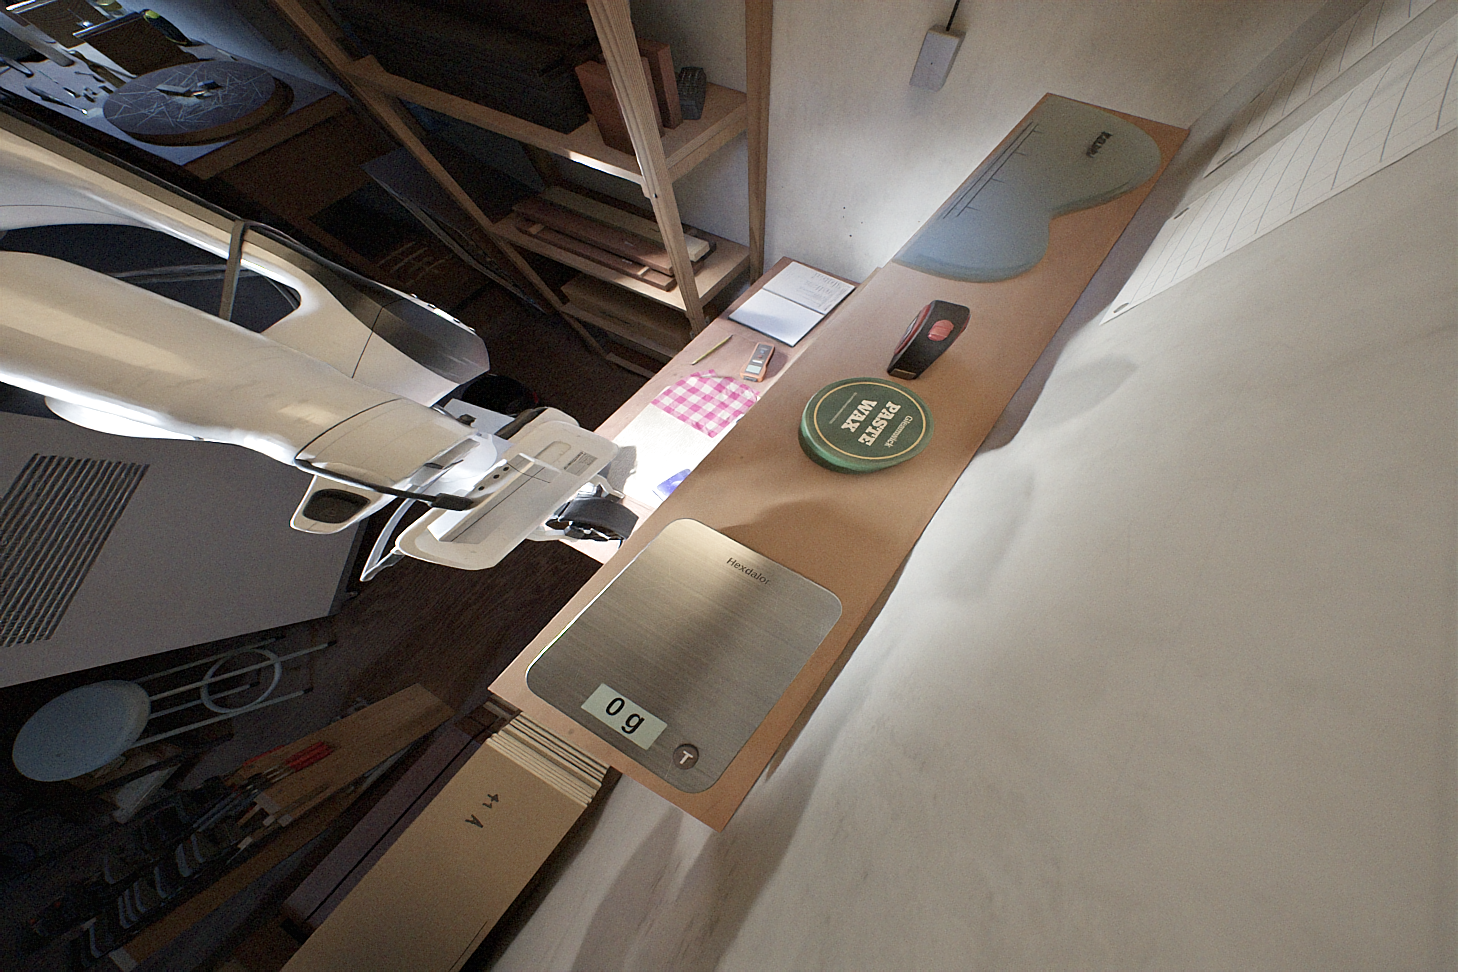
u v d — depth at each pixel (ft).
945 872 0.301
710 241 2.956
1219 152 0.910
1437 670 0.180
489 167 3.649
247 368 0.504
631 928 0.673
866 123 1.851
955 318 0.753
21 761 2.924
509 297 6.392
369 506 0.642
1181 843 0.209
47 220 0.587
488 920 1.340
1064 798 0.269
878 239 2.448
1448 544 0.204
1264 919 0.173
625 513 1.113
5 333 0.387
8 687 4.358
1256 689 0.227
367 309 0.675
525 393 4.994
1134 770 0.248
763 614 0.703
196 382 0.471
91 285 0.433
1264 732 0.212
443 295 5.640
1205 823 0.207
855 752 0.496
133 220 0.597
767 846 0.513
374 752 3.468
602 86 1.499
